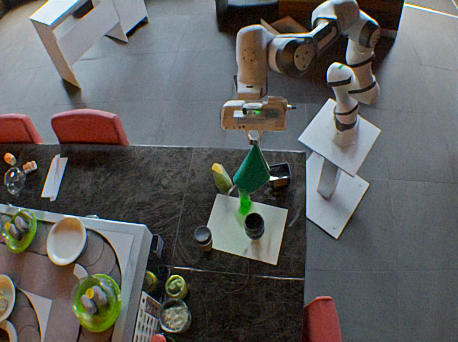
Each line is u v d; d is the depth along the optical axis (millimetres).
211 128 2440
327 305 947
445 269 1667
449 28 2836
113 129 1485
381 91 2437
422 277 1678
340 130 1501
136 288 858
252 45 830
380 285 1709
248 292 1107
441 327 1495
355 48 1135
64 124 1548
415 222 1860
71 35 2554
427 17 2949
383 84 2474
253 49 833
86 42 2736
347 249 1853
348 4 908
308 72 2624
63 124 1548
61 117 1530
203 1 3395
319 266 1829
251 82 868
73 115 1520
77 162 1500
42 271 876
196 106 2573
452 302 1551
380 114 2321
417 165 2061
